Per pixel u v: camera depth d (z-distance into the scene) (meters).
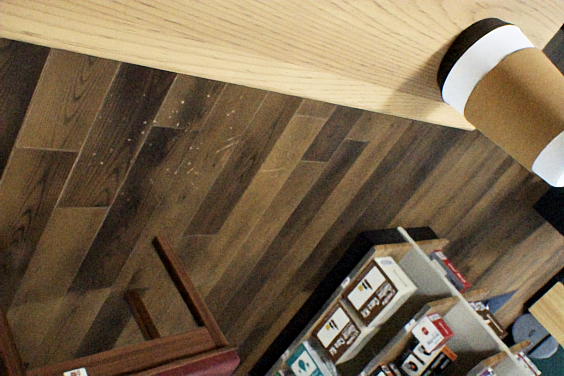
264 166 1.900
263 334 2.955
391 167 2.424
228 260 2.209
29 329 1.812
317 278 2.830
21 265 1.585
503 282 5.443
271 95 1.667
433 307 2.508
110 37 0.233
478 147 2.796
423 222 3.103
